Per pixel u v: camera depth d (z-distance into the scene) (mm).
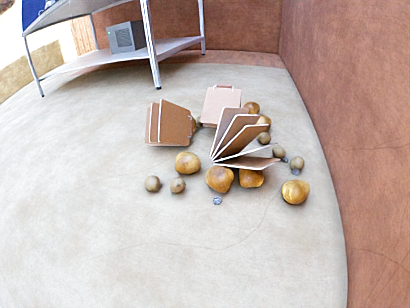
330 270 310
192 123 669
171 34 2151
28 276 288
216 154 529
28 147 782
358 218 322
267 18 1716
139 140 728
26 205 482
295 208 452
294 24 1085
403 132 198
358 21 293
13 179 588
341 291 263
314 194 477
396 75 198
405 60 151
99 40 2390
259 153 627
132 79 1411
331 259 329
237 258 370
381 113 273
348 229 353
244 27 1874
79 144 746
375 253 220
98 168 617
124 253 386
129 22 1153
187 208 481
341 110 479
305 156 600
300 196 419
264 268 345
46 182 571
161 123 533
